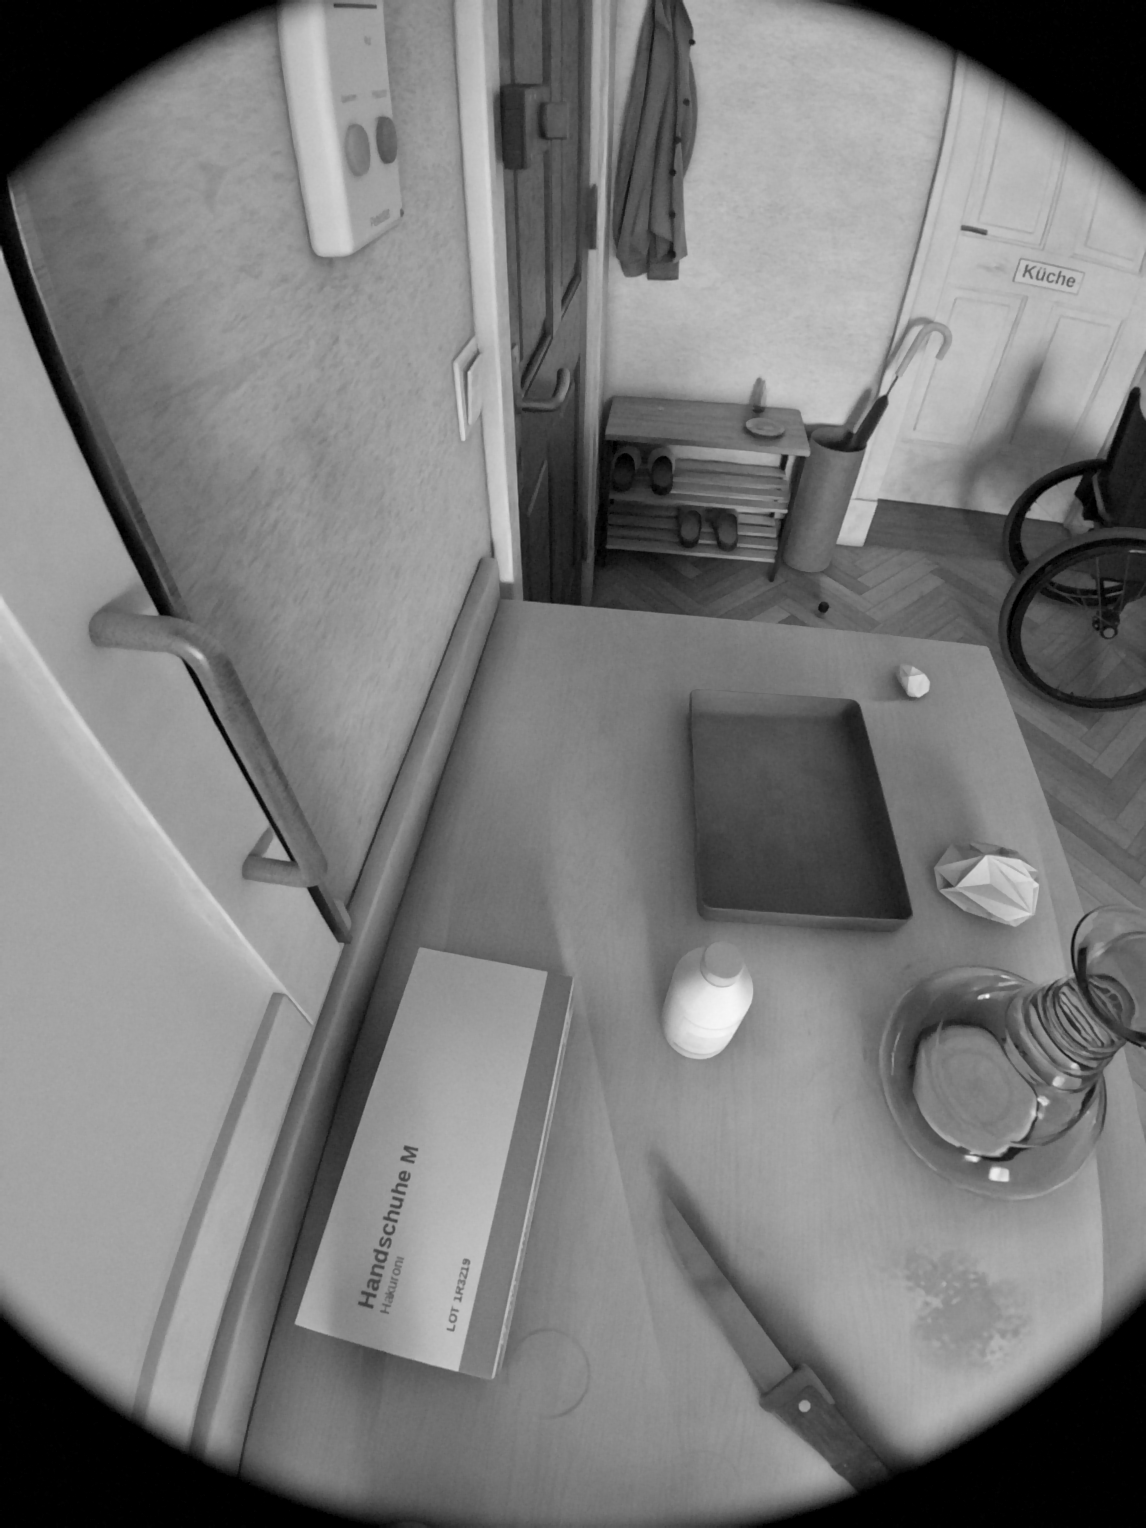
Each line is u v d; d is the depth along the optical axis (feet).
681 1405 1.217
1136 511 6.076
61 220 0.636
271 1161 1.353
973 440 8.392
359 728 1.715
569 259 4.235
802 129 5.442
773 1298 1.345
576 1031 1.736
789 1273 1.376
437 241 1.817
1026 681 6.632
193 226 0.858
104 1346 0.778
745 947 1.885
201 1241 1.002
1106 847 5.536
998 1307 1.296
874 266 6.209
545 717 2.453
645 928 1.922
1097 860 5.453
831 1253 1.399
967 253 6.826
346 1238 1.238
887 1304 1.324
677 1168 1.525
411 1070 1.454
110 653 0.739
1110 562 5.751
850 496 7.415
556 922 1.933
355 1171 1.319
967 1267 1.359
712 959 1.446
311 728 1.453
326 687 1.504
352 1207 1.275
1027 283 6.901
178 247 0.839
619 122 5.627
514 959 1.862
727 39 4.974
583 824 2.151
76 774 0.741
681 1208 1.470
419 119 1.542
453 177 1.857
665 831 2.135
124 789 0.795
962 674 2.611
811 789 2.235
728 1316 1.303
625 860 2.066
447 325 2.010
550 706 2.490
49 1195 0.710
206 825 0.965
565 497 5.376
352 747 1.684
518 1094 1.424
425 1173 1.321
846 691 2.544
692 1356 1.278
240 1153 1.124
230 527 1.079
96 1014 0.797
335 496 1.438
